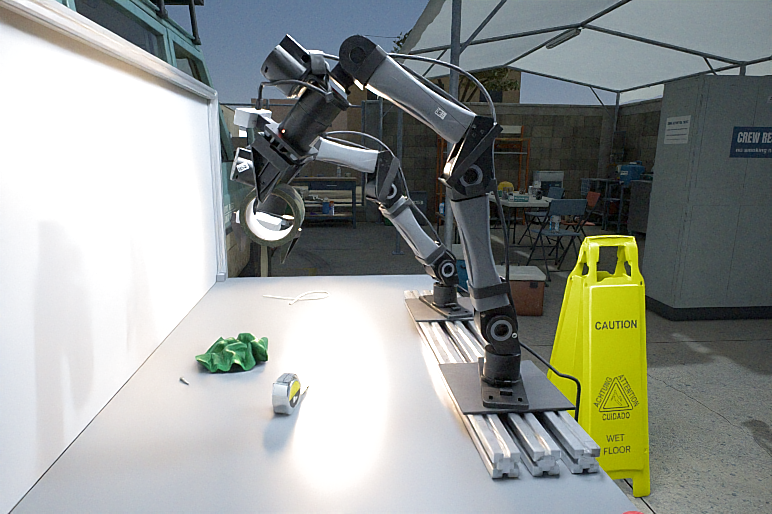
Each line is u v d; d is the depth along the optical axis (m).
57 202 0.748
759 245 3.780
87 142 0.843
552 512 0.638
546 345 3.336
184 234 1.393
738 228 3.736
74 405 0.790
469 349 1.067
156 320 1.163
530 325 3.723
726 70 6.643
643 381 1.844
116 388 0.944
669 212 3.862
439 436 0.808
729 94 3.517
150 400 0.917
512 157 9.313
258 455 0.753
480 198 0.798
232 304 1.505
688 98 3.641
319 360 1.102
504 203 5.576
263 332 1.271
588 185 8.962
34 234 0.689
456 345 1.152
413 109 0.772
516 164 9.346
